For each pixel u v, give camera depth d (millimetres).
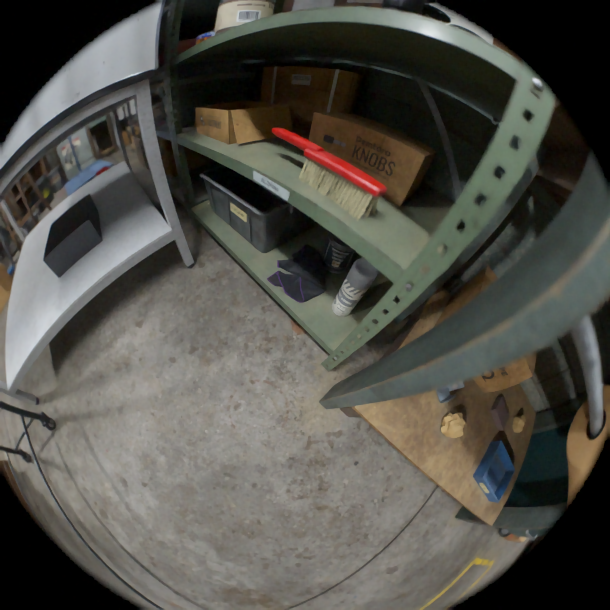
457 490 295
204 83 409
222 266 833
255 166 351
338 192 294
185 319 698
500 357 106
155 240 581
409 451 362
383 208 326
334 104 413
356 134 285
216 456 496
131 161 1437
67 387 457
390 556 314
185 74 598
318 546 361
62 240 388
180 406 552
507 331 94
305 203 315
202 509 393
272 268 680
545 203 197
